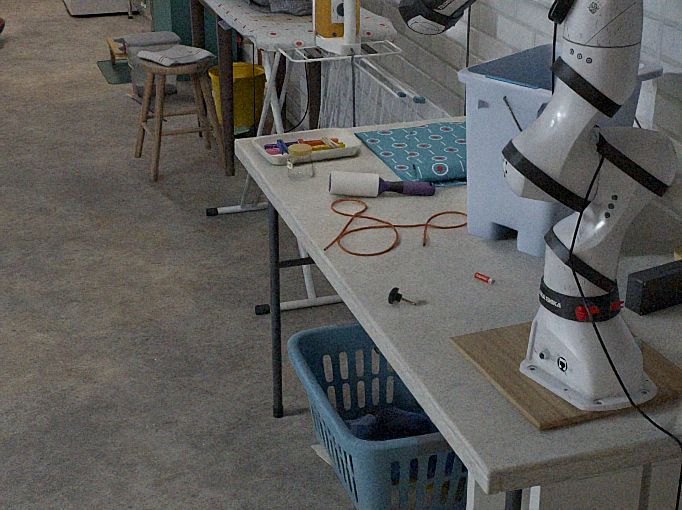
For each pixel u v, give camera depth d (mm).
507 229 2422
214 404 3255
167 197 4655
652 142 1759
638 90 2342
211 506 2835
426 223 2476
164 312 3757
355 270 2277
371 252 2354
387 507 2717
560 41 2959
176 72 4694
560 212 2294
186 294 3874
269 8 3545
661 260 2320
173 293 3881
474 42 3439
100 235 4314
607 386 1805
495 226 2394
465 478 2890
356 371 3420
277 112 3915
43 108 5710
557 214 2289
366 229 2459
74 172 4909
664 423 1785
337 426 2652
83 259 4123
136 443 3080
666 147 1761
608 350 1810
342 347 3096
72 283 3948
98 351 3526
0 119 5554
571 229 1818
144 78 6175
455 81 3606
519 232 2346
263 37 3222
